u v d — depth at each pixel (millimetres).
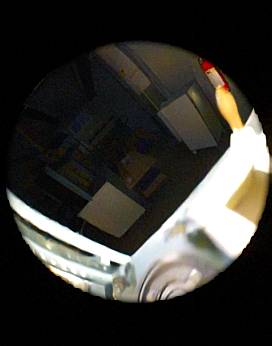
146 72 1787
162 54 1313
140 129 3422
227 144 1397
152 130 3597
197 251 162
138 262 252
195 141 1566
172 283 159
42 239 200
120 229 1564
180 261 171
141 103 2666
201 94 1273
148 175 1946
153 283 175
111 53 1789
